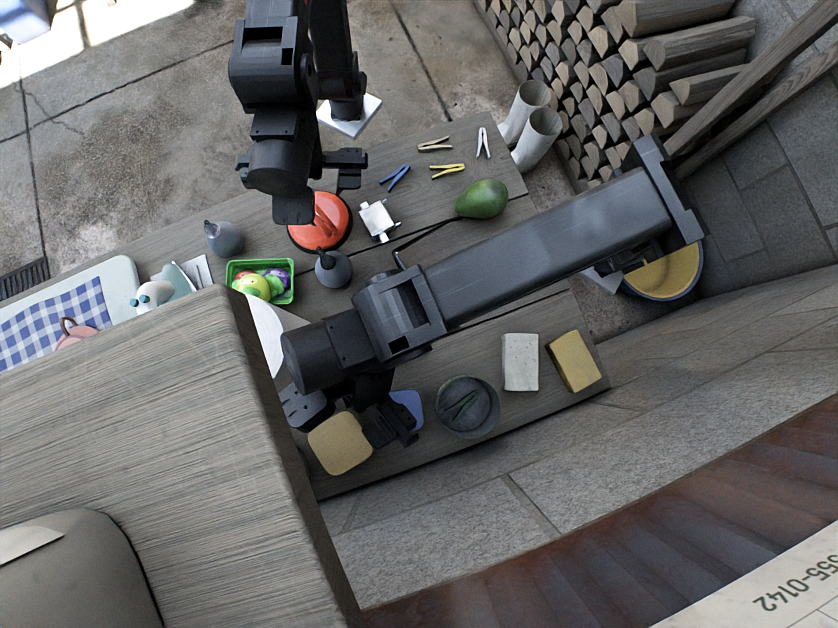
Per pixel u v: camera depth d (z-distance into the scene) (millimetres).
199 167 1603
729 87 745
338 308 712
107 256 728
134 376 123
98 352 124
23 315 680
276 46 339
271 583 114
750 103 1004
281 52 338
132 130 1632
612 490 325
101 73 1678
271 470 119
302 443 682
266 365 140
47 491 118
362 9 1706
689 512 246
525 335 672
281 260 676
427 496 507
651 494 289
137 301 561
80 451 120
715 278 1405
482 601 241
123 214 1579
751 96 933
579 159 1431
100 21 1722
